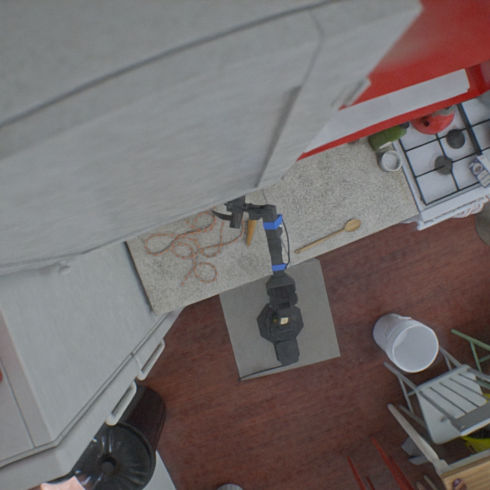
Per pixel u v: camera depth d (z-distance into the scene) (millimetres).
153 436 1821
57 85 154
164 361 2242
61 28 156
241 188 774
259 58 158
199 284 1356
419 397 1795
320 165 1377
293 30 158
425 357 1947
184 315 2255
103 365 844
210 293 1355
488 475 1484
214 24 156
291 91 246
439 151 1393
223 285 1357
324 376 2240
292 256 1362
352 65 211
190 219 1367
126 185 340
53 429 574
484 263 2273
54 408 599
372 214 1369
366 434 2222
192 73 157
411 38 638
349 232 1366
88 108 156
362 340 2250
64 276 837
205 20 156
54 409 598
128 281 1271
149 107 167
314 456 2215
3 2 156
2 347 571
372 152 1380
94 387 759
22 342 592
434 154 1391
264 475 2208
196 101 183
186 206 717
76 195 300
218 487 2204
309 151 754
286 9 156
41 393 584
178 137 256
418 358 1987
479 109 1402
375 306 2260
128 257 1375
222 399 2232
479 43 638
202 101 186
